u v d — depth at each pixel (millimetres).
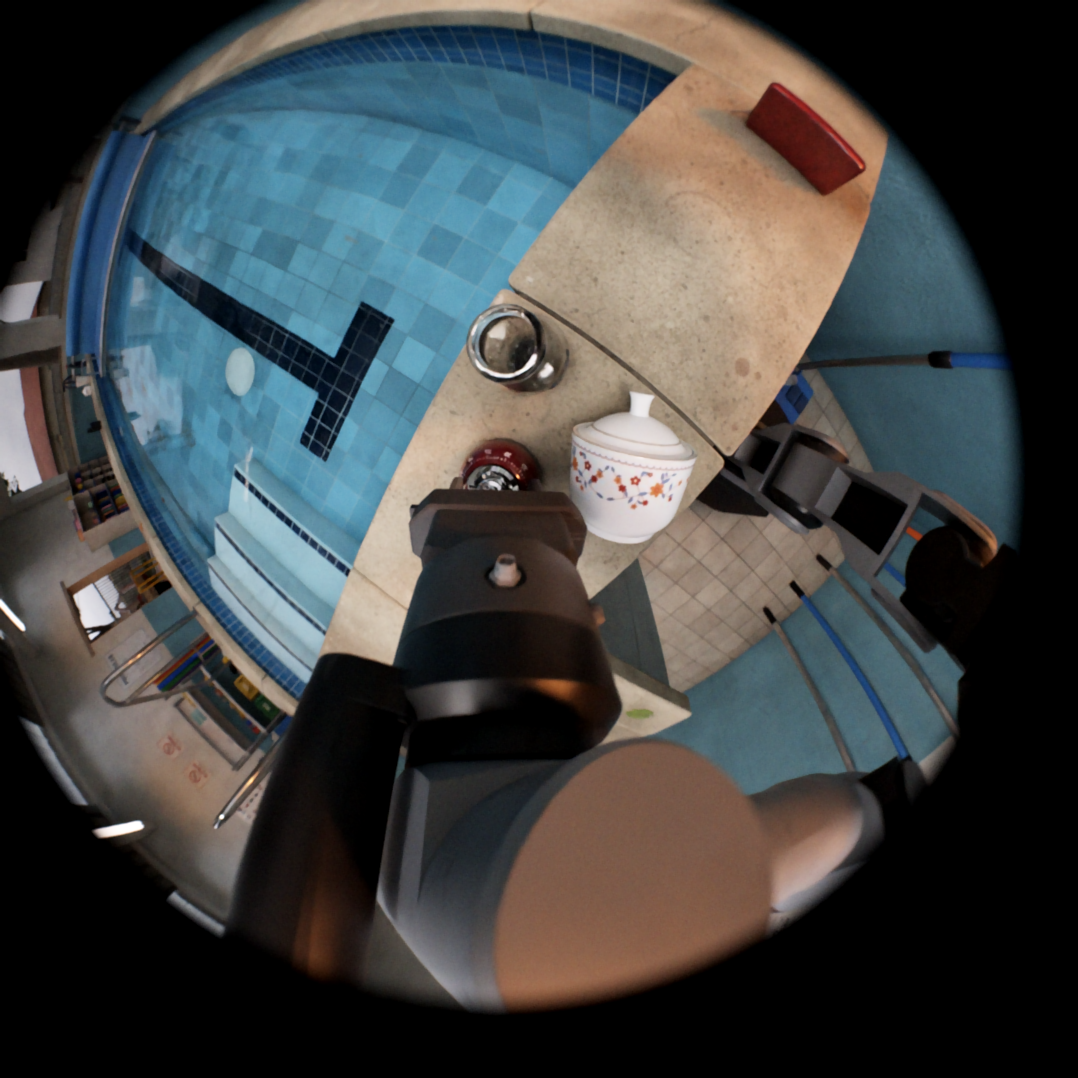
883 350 339
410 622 100
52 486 1332
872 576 181
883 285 215
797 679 790
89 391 1059
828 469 310
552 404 280
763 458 561
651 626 607
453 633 82
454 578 106
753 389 220
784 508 404
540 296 249
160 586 3745
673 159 157
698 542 1105
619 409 265
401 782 58
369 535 398
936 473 297
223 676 2369
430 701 66
